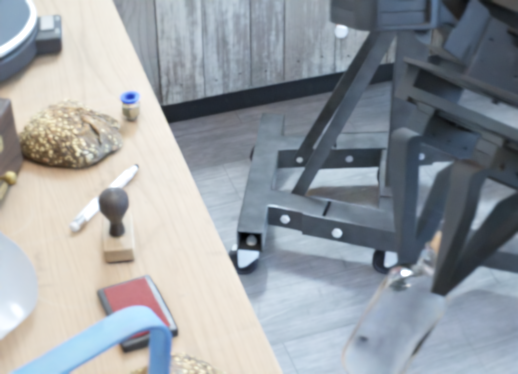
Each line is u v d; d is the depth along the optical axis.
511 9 0.481
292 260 2.170
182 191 1.003
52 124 1.033
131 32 2.328
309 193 2.360
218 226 2.263
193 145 2.519
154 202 0.989
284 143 2.275
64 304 0.871
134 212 0.976
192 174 2.421
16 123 1.104
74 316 0.859
